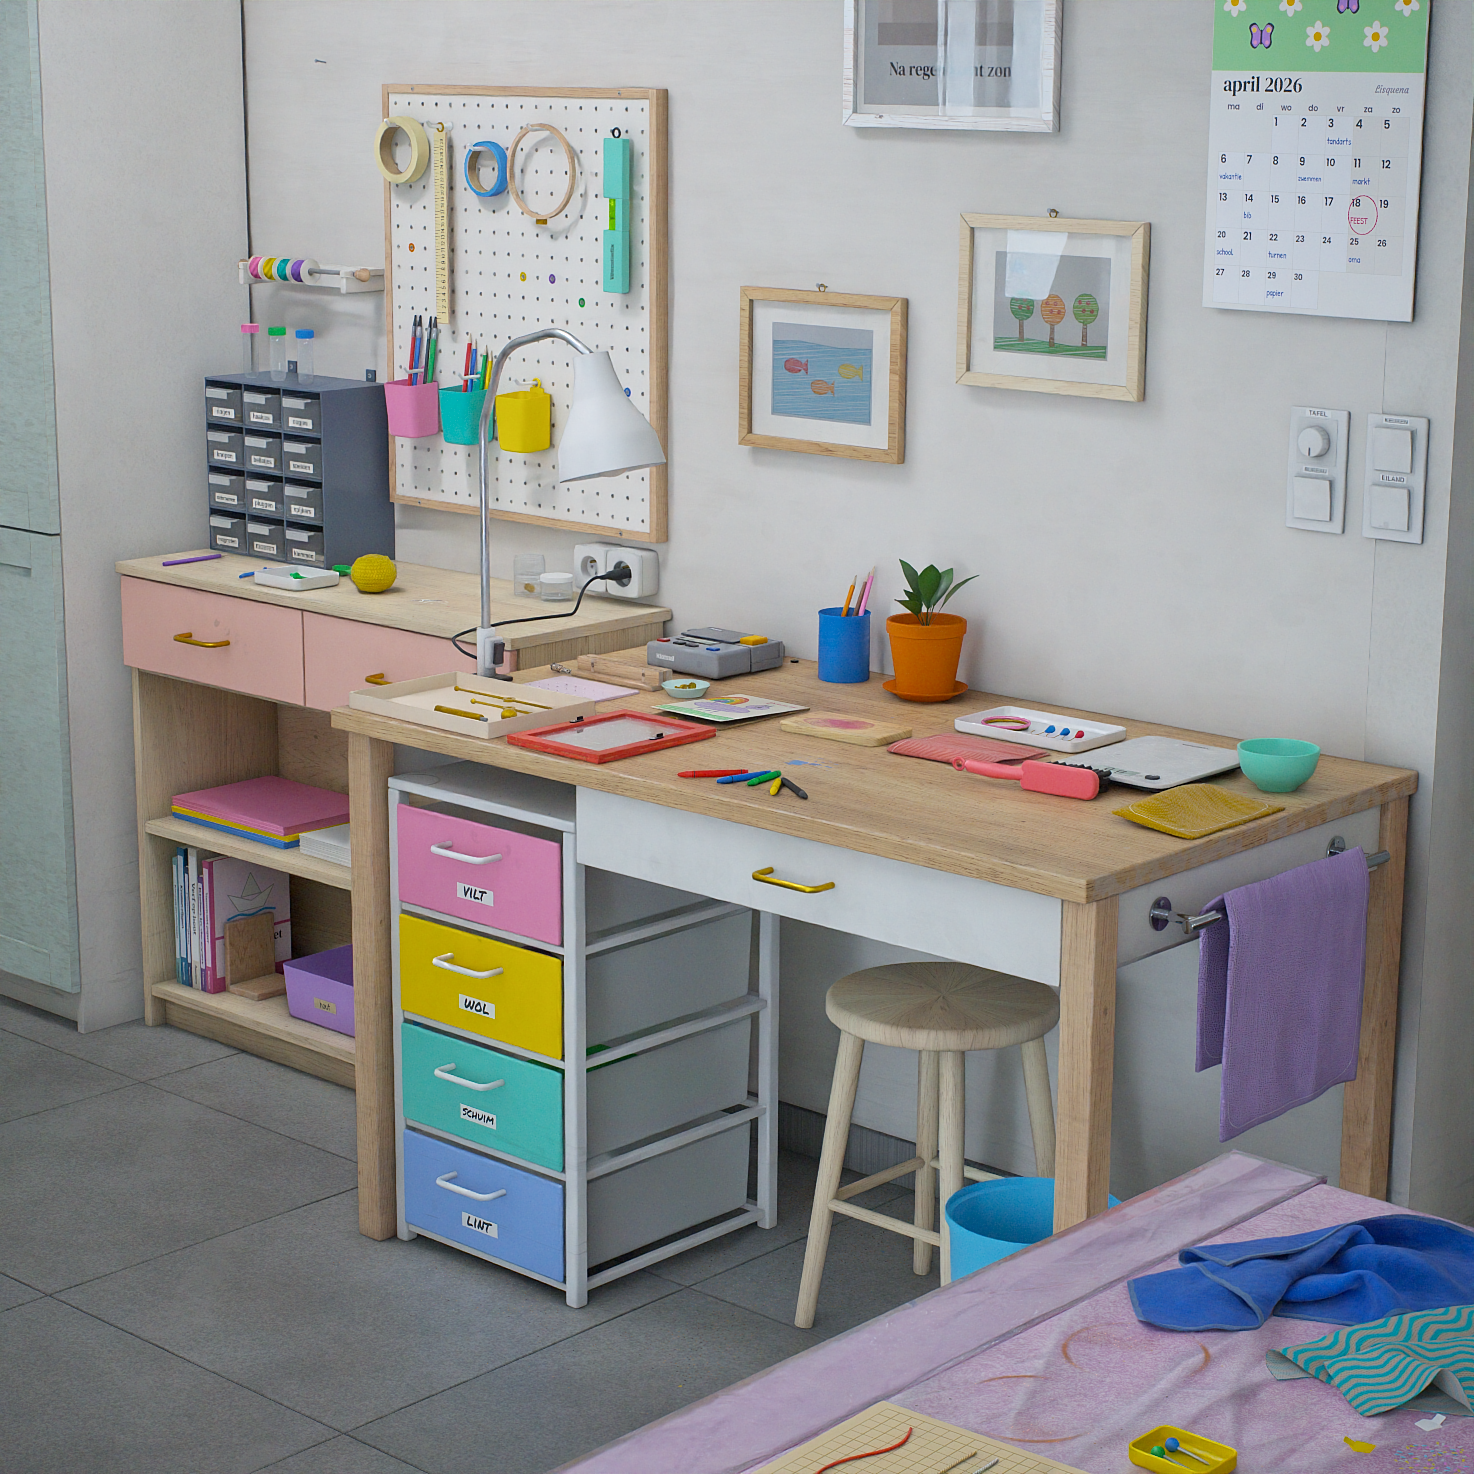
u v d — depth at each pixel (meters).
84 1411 3.702
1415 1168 3.872
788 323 4.329
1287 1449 1.954
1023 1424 1.987
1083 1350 2.101
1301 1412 2.007
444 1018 4.086
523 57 4.617
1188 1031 4.065
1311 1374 2.058
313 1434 3.645
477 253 4.720
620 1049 3.999
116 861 5.103
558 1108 3.959
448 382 4.813
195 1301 4.027
